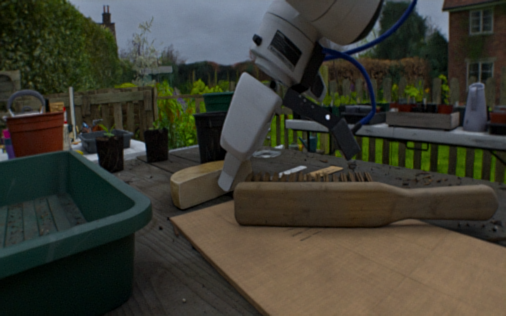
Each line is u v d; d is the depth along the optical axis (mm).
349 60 372
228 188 390
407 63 16515
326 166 540
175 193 360
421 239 244
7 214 346
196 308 189
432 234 250
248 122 329
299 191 282
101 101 3924
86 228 155
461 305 160
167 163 631
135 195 210
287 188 285
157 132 636
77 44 7840
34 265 134
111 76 11975
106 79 11645
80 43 7823
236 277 214
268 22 381
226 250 253
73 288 162
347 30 307
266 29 381
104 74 11323
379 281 195
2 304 135
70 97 1803
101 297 176
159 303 193
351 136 388
